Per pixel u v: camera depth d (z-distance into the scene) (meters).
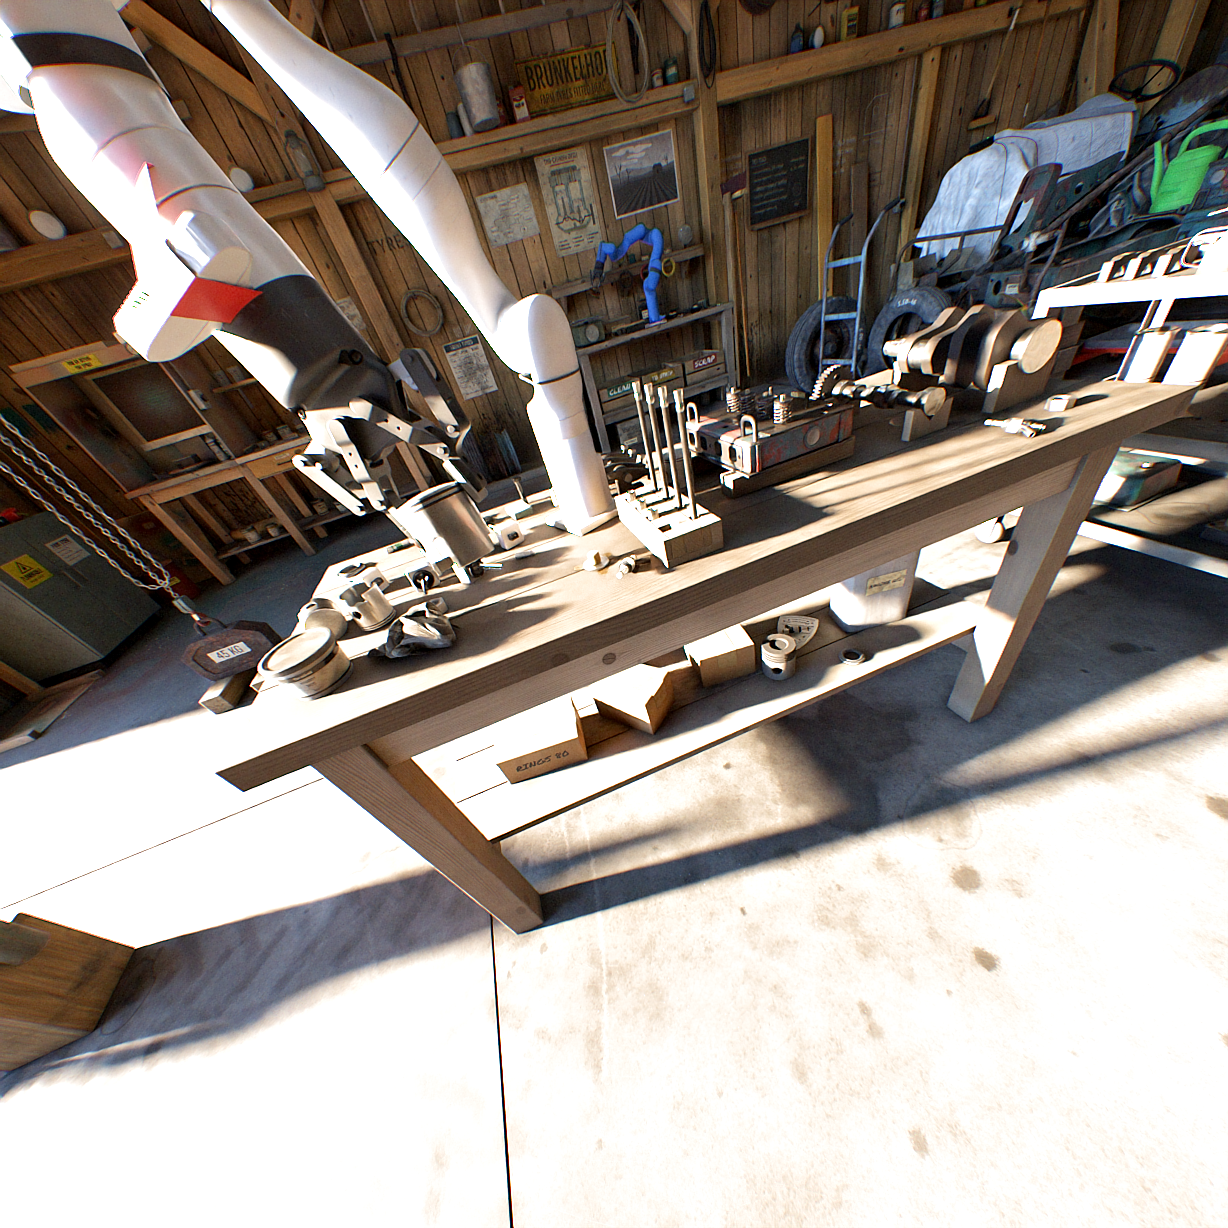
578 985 0.909
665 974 0.888
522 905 0.942
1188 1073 0.646
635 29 2.909
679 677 1.135
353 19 2.664
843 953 0.847
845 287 4.443
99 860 1.520
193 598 3.591
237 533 3.783
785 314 4.400
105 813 1.712
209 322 0.248
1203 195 2.101
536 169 3.271
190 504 3.648
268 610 2.988
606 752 1.003
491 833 0.910
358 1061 0.897
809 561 0.600
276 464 3.301
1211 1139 0.600
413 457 3.596
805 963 0.849
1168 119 3.643
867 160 3.897
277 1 2.551
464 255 0.544
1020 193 2.959
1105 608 1.335
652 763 0.950
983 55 3.737
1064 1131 0.633
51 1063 1.037
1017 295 2.530
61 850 1.607
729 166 3.615
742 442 0.679
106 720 2.309
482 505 3.699
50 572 2.695
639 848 1.102
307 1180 0.779
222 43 2.572
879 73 3.587
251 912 1.222
